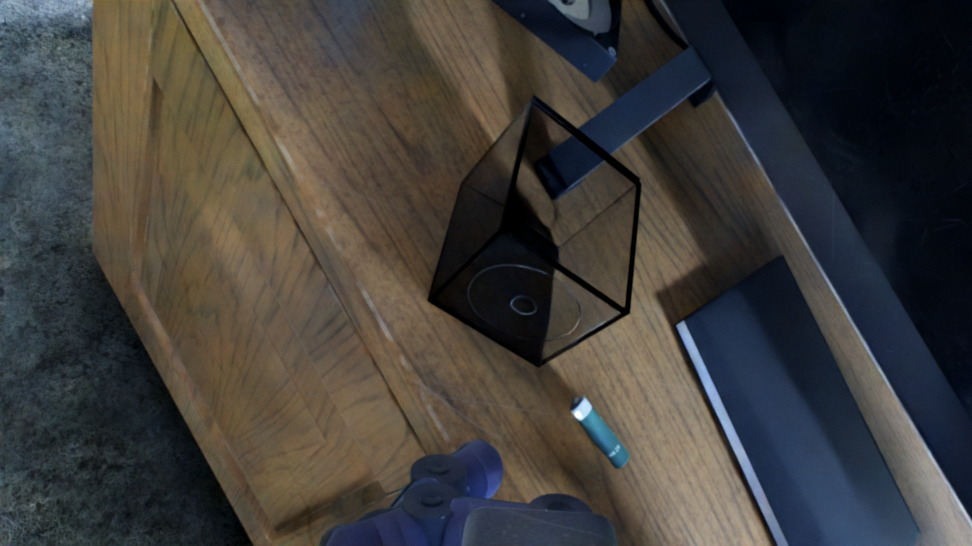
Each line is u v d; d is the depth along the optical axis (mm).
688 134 526
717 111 569
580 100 457
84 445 684
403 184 340
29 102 775
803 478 430
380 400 337
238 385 504
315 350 372
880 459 496
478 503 102
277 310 405
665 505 365
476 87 399
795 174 399
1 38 783
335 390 373
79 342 715
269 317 412
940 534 529
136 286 629
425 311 319
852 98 360
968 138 330
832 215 392
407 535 98
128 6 374
